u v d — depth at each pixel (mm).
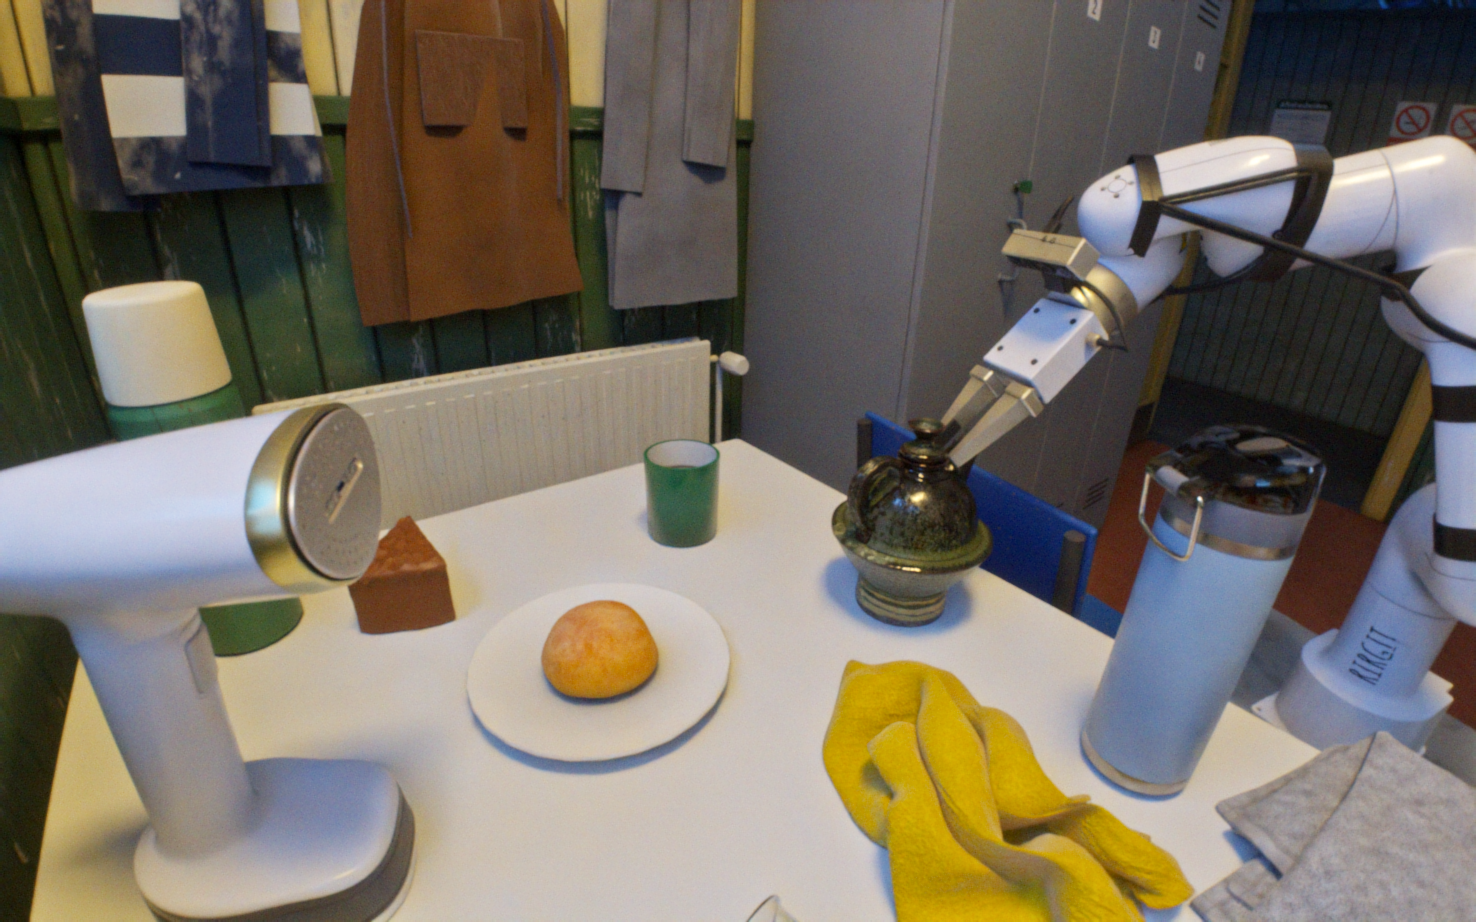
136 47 683
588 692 482
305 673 508
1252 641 373
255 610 514
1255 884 356
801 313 1400
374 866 326
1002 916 355
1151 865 350
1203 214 473
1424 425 2270
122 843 357
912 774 393
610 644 487
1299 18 3230
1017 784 373
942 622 613
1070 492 1907
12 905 341
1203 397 3922
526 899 357
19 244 667
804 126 1261
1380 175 433
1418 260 444
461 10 900
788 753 467
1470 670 1623
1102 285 538
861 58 1115
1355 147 3202
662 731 460
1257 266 489
